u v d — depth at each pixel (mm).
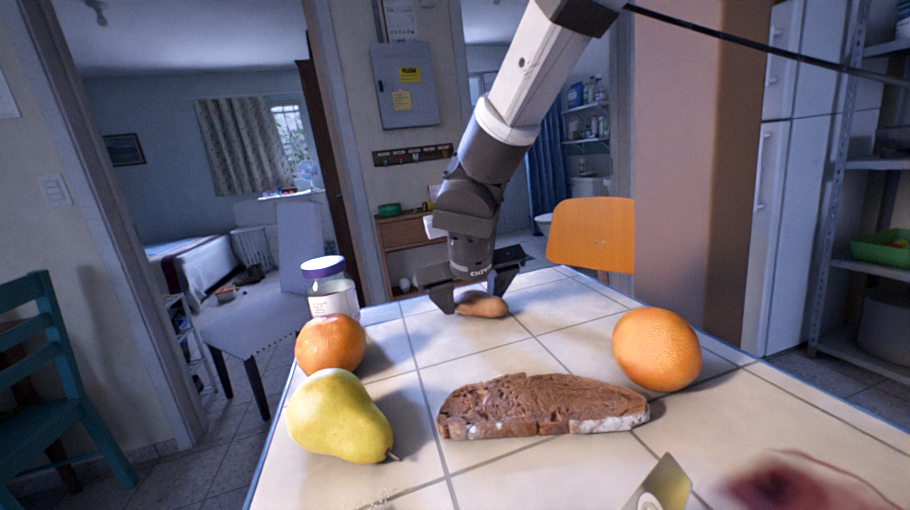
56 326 1228
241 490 1348
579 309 500
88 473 1495
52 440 1177
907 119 1526
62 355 1251
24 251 1282
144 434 1534
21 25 1151
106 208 1342
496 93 268
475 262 412
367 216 1613
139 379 1483
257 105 4328
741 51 600
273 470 288
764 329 1645
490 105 282
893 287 1556
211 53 3562
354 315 502
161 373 1493
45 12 1224
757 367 340
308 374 374
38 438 1135
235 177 4413
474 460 275
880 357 1507
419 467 274
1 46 1155
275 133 4466
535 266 3460
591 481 246
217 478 1416
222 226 4560
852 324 1775
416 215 1507
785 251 1571
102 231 1330
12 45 1162
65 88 1257
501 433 290
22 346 1339
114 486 1437
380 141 1572
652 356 294
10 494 1013
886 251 1406
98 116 3962
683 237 722
